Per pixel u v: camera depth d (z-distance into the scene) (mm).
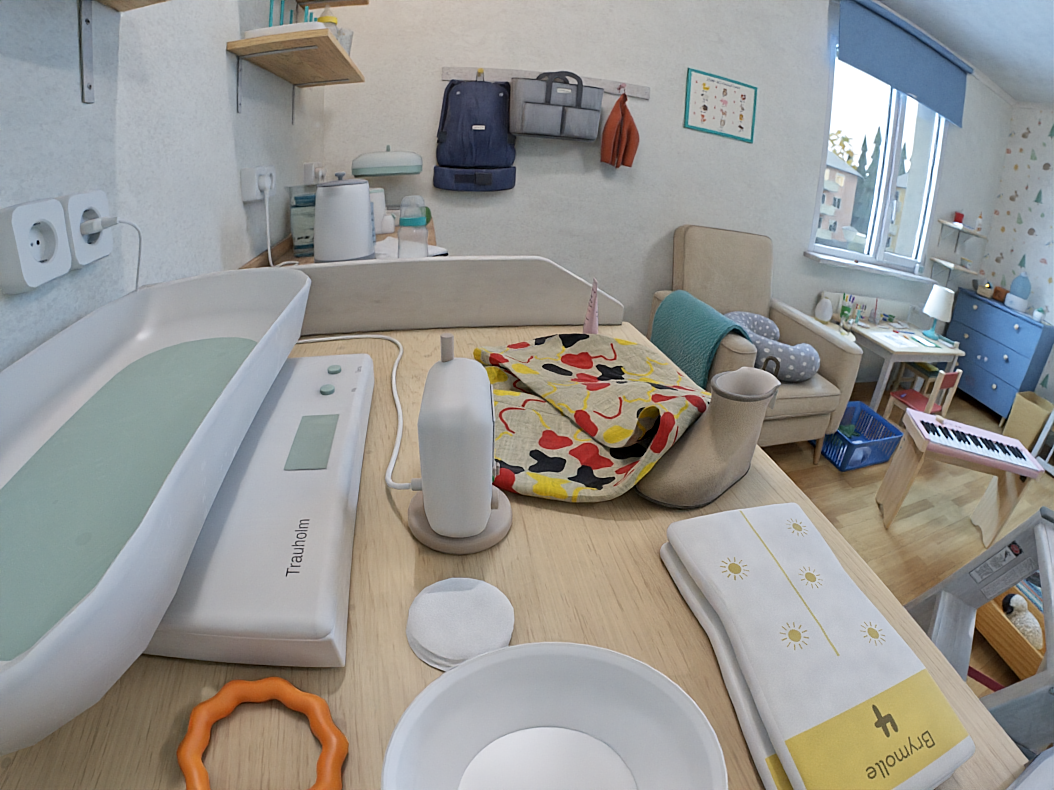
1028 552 499
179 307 469
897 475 1551
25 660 77
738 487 358
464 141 1700
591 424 410
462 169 1766
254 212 979
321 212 915
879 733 140
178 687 173
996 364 2357
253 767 148
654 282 2237
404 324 621
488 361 511
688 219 2111
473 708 175
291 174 1261
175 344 441
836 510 1664
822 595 218
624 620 247
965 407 2629
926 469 1913
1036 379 2204
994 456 1237
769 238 2059
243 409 268
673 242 2071
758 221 2173
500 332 632
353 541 290
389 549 288
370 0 1390
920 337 2218
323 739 161
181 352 422
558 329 653
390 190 1811
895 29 1620
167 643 177
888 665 170
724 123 1888
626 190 1996
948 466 1933
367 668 209
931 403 1794
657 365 527
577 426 417
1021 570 510
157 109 483
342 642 207
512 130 1688
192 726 149
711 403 339
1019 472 1186
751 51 1725
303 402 364
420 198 1854
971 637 533
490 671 178
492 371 500
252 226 975
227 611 184
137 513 216
